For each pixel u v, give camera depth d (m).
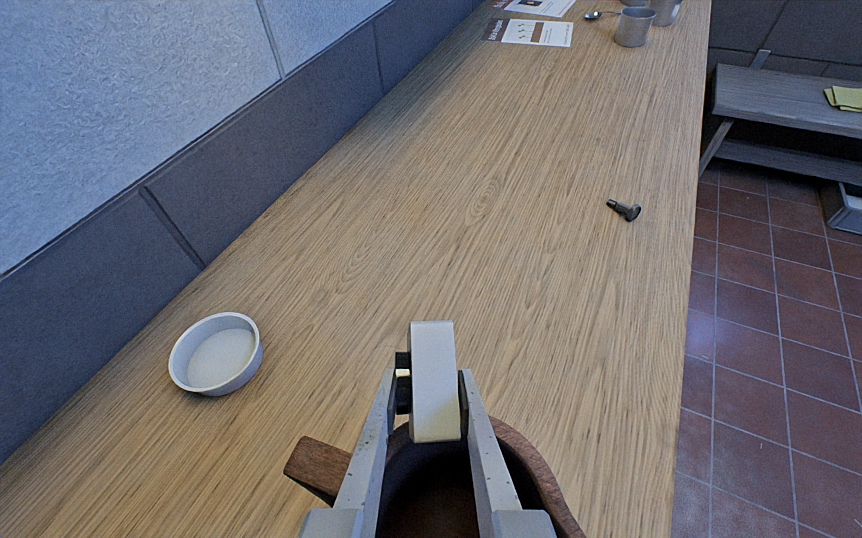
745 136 1.844
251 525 0.338
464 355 0.429
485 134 0.696
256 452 0.375
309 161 0.659
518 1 1.105
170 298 0.498
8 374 0.366
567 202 0.576
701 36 0.910
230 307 0.484
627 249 0.514
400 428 0.216
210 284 0.508
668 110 0.719
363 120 0.744
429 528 0.322
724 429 1.177
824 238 1.627
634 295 0.469
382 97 0.803
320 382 0.417
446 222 0.561
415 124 0.727
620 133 0.680
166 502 0.352
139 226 0.434
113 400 0.414
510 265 0.506
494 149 0.667
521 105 0.753
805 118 1.397
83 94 0.352
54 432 0.396
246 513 0.343
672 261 0.498
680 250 0.509
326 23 0.596
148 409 0.406
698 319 1.415
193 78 0.438
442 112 0.749
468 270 0.504
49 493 0.360
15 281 0.349
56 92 0.334
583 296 0.471
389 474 0.230
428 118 0.738
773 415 1.196
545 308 0.463
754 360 1.308
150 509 0.349
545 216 0.560
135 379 0.428
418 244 0.536
